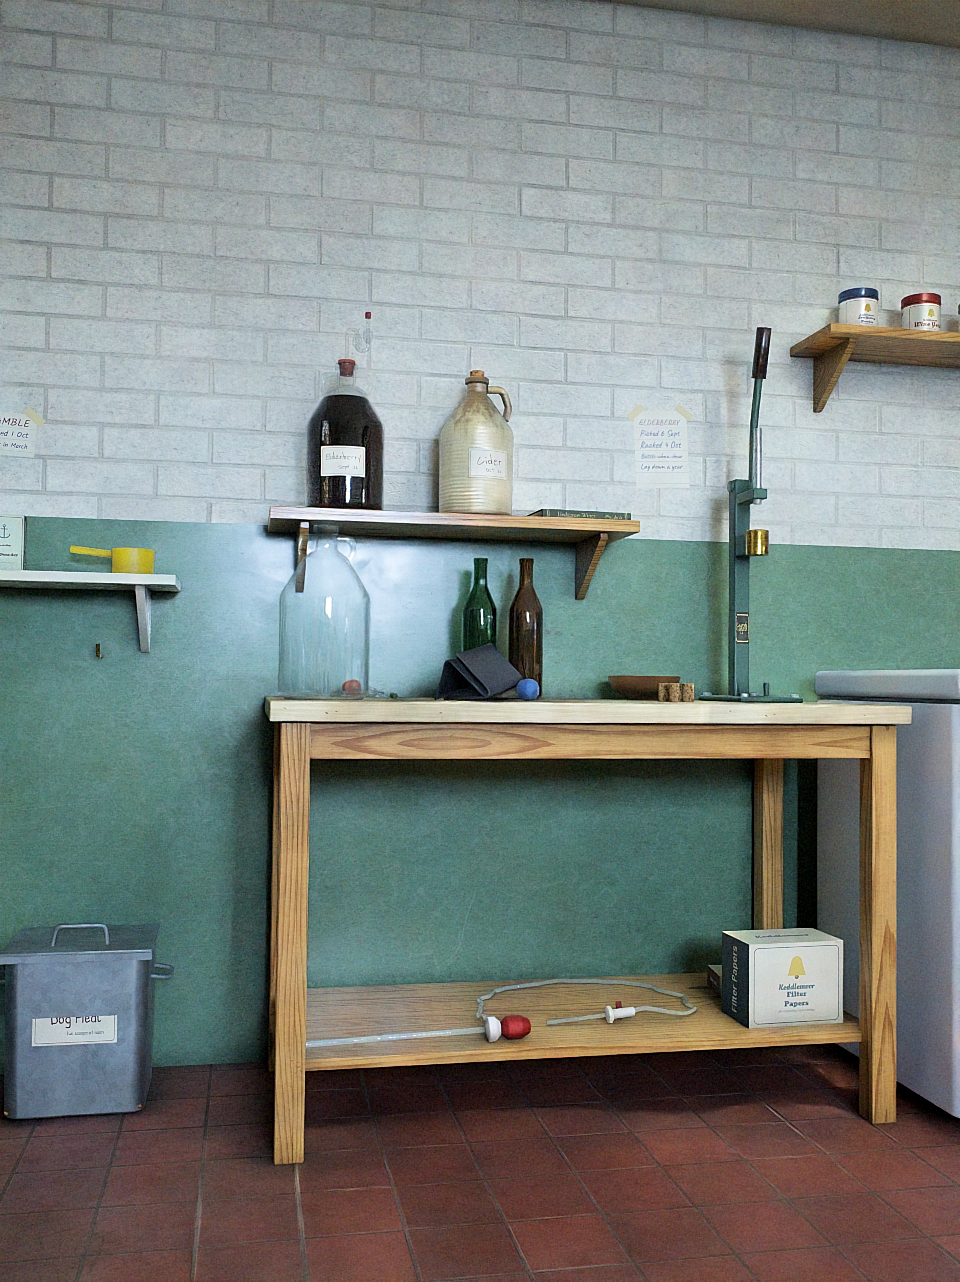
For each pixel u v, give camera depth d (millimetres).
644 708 2075
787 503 2745
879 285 2808
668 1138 2078
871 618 2778
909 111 2838
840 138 2800
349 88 2570
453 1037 2135
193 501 2478
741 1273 1605
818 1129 2129
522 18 2653
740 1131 2115
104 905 2418
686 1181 1899
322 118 2556
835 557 2765
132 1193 1831
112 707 2433
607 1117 2175
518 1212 1781
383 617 2550
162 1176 1895
